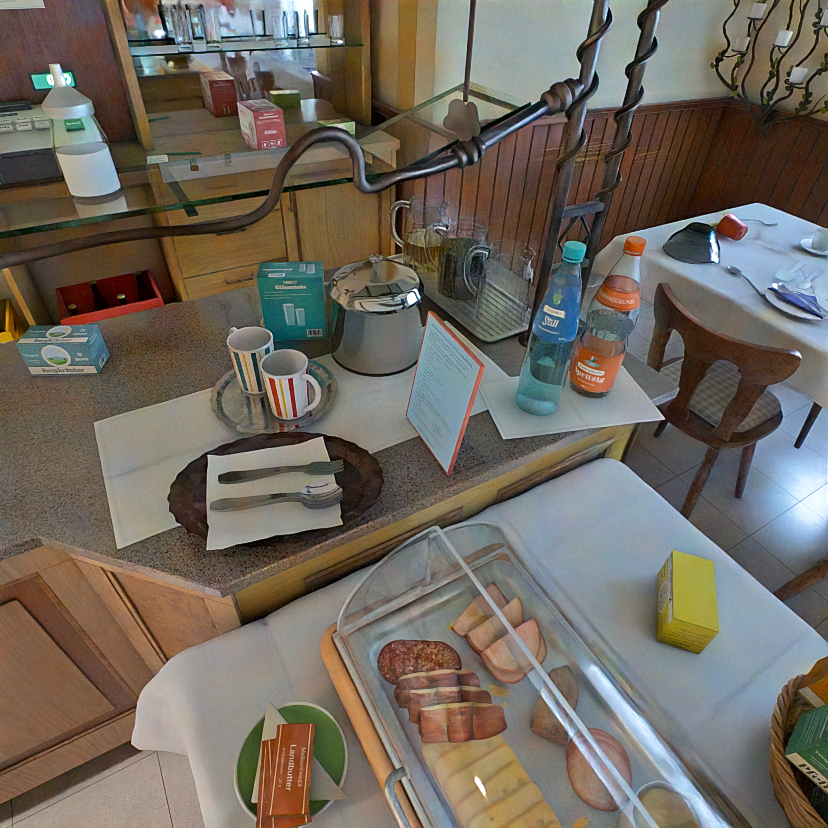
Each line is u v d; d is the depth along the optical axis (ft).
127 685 3.741
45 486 2.747
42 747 3.697
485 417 3.283
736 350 4.664
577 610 2.866
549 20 7.201
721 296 5.645
